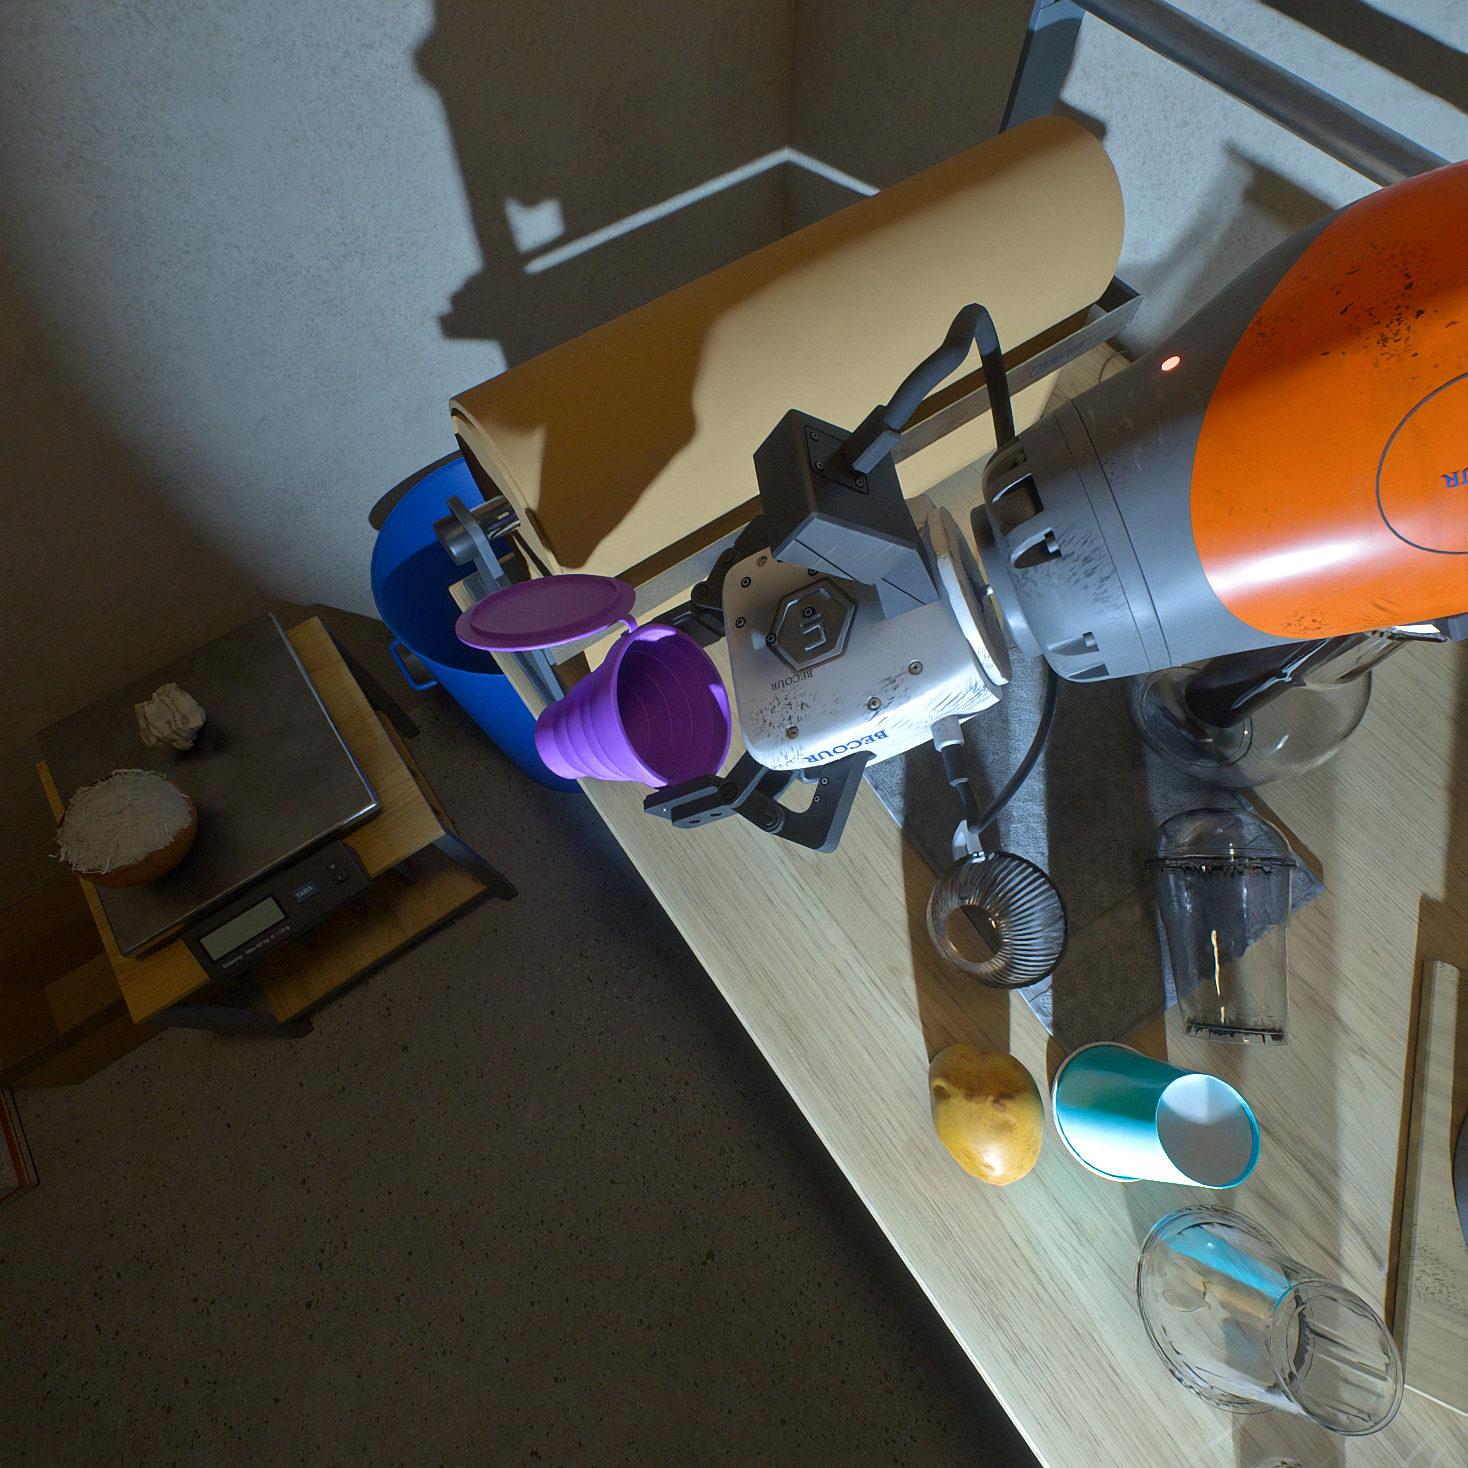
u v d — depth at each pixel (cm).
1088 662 27.0
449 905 134.9
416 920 133.9
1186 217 74.6
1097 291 61.5
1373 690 68.9
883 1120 55.0
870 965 59.3
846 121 102.5
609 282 113.6
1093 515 24.3
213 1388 117.4
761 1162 129.6
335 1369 118.3
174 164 75.0
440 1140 130.9
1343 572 22.2
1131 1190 53.3
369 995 140.3
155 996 100.2
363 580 128.7
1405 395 19.7
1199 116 69.2
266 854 101.7
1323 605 23.2
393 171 86.4
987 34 80.8
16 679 105.4
